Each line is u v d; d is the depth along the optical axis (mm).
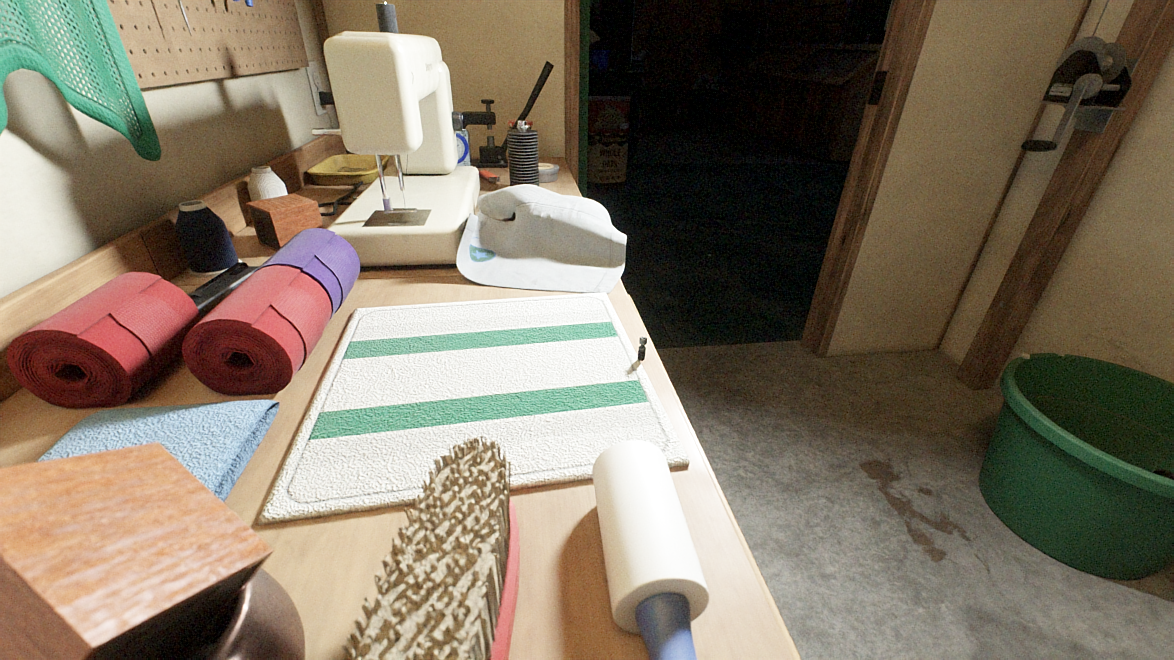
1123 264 1420
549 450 380
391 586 217
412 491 340
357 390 435
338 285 537
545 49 1290
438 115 845
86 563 142
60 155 491
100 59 482
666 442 393
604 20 5024
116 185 562
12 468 150
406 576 222
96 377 396
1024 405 1181
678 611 242
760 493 1379
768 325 2233
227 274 604
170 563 160
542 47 1287
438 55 824
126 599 141
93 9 473
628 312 592
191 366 406
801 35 7202
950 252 1851
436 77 791
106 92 474
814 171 5245
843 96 5275
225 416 374
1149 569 1139
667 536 263
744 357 1991
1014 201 1735
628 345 518
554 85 1338
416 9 1199
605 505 295
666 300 2414
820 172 5213
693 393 1770
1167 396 1285
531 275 669
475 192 892
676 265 2809
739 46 7947
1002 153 1673
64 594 131
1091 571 1180
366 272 664
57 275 466
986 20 1438
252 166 861
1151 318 1361
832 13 6473
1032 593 1140
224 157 778
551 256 717
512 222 783
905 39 1461
